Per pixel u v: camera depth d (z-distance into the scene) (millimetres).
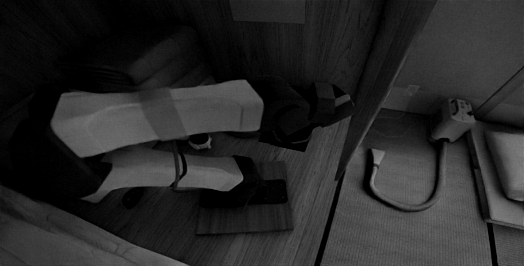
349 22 514
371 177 1290
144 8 656
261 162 566
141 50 519
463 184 1250
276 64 705
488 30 1029
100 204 523
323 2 491
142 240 456
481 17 991
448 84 1385
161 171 271
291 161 578
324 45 591
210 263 417
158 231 469
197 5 596
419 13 428
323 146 607
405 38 484
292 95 238
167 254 433
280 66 708
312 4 503
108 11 661
